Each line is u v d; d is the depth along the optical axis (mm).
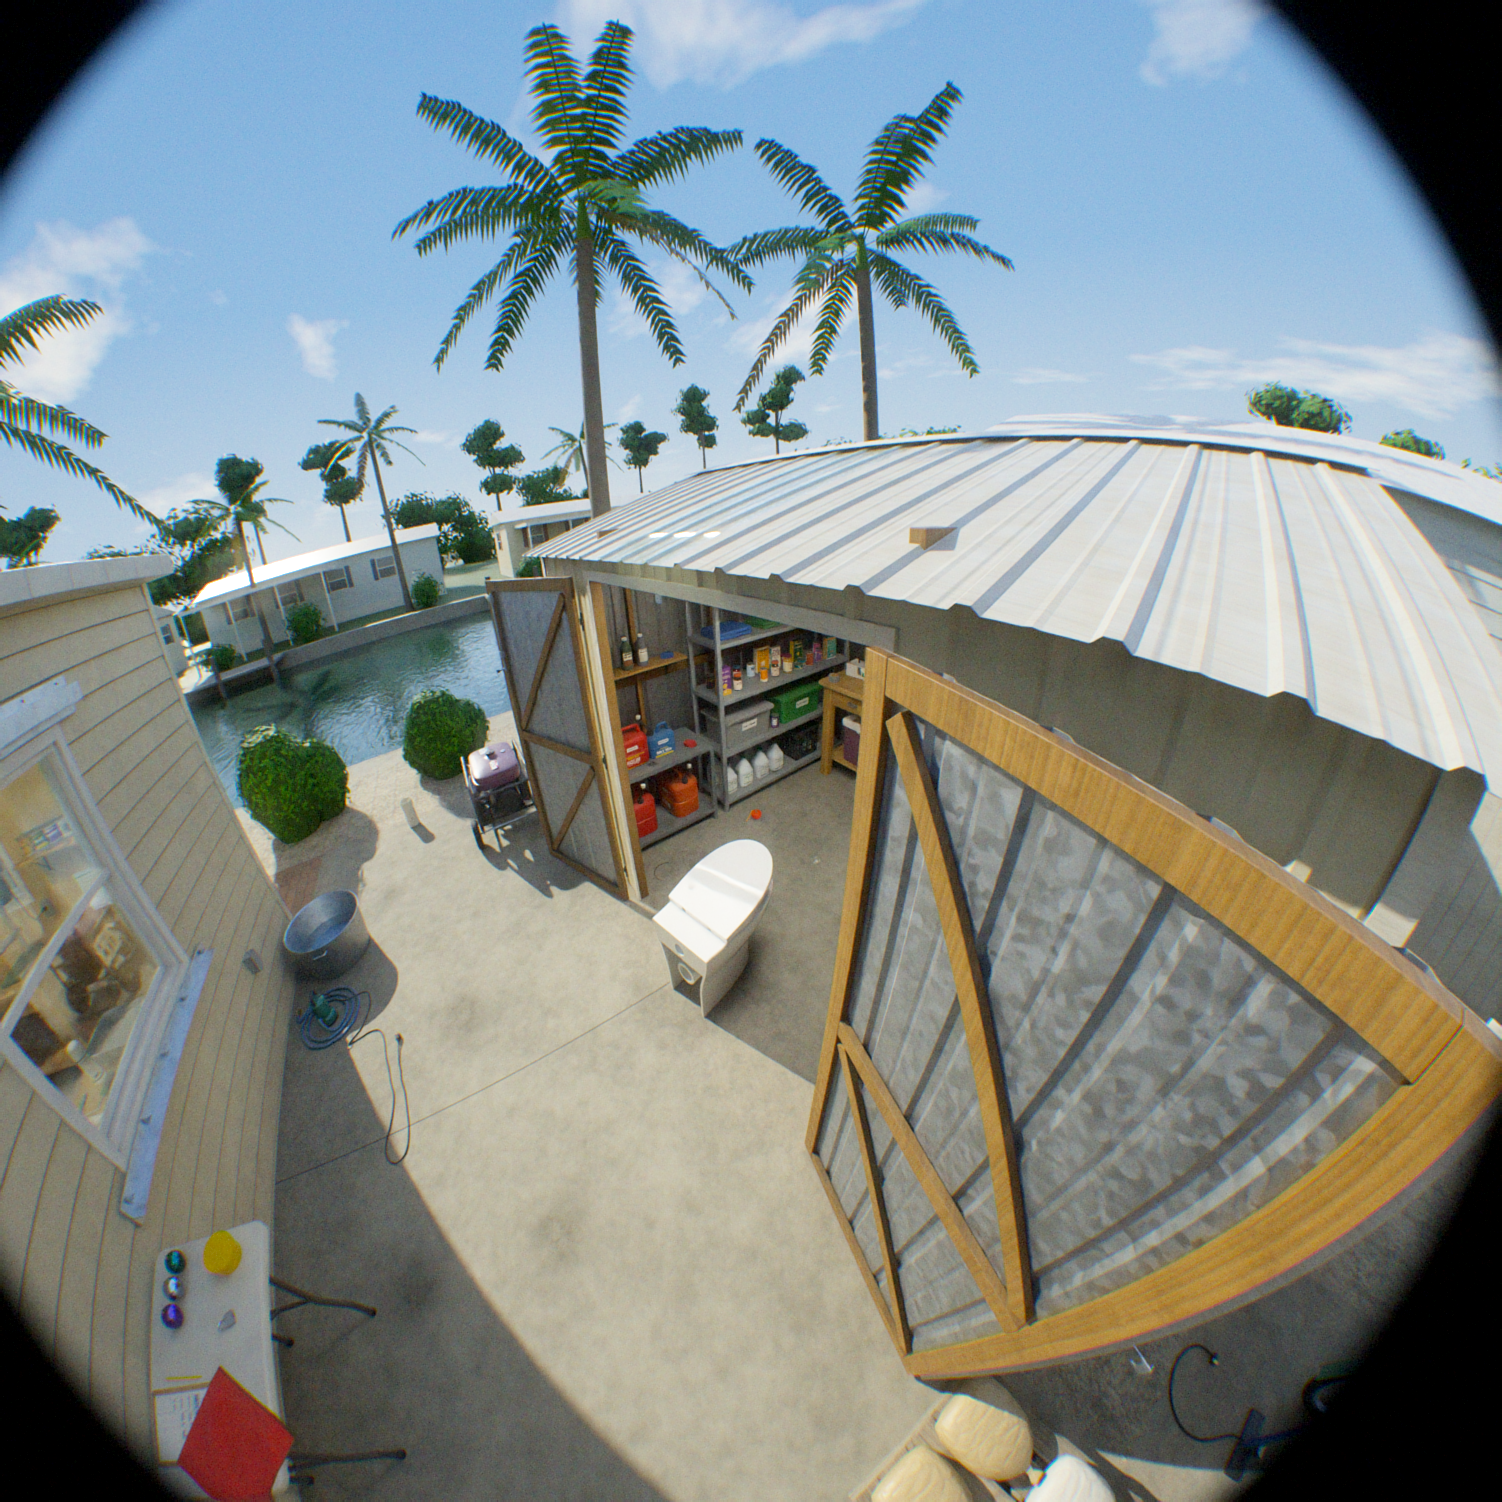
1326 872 298
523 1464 676
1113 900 405
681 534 1554
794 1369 961
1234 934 271
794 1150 1651
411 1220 1350
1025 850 542
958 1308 686
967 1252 635
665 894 3103
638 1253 1334
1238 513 565
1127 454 982
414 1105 1808
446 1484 562
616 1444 768
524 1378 924
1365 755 245
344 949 2461
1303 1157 167
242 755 3343
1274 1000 227
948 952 679
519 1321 1091
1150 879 360
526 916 2973
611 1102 1889
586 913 2983
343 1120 1677
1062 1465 428
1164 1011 339
